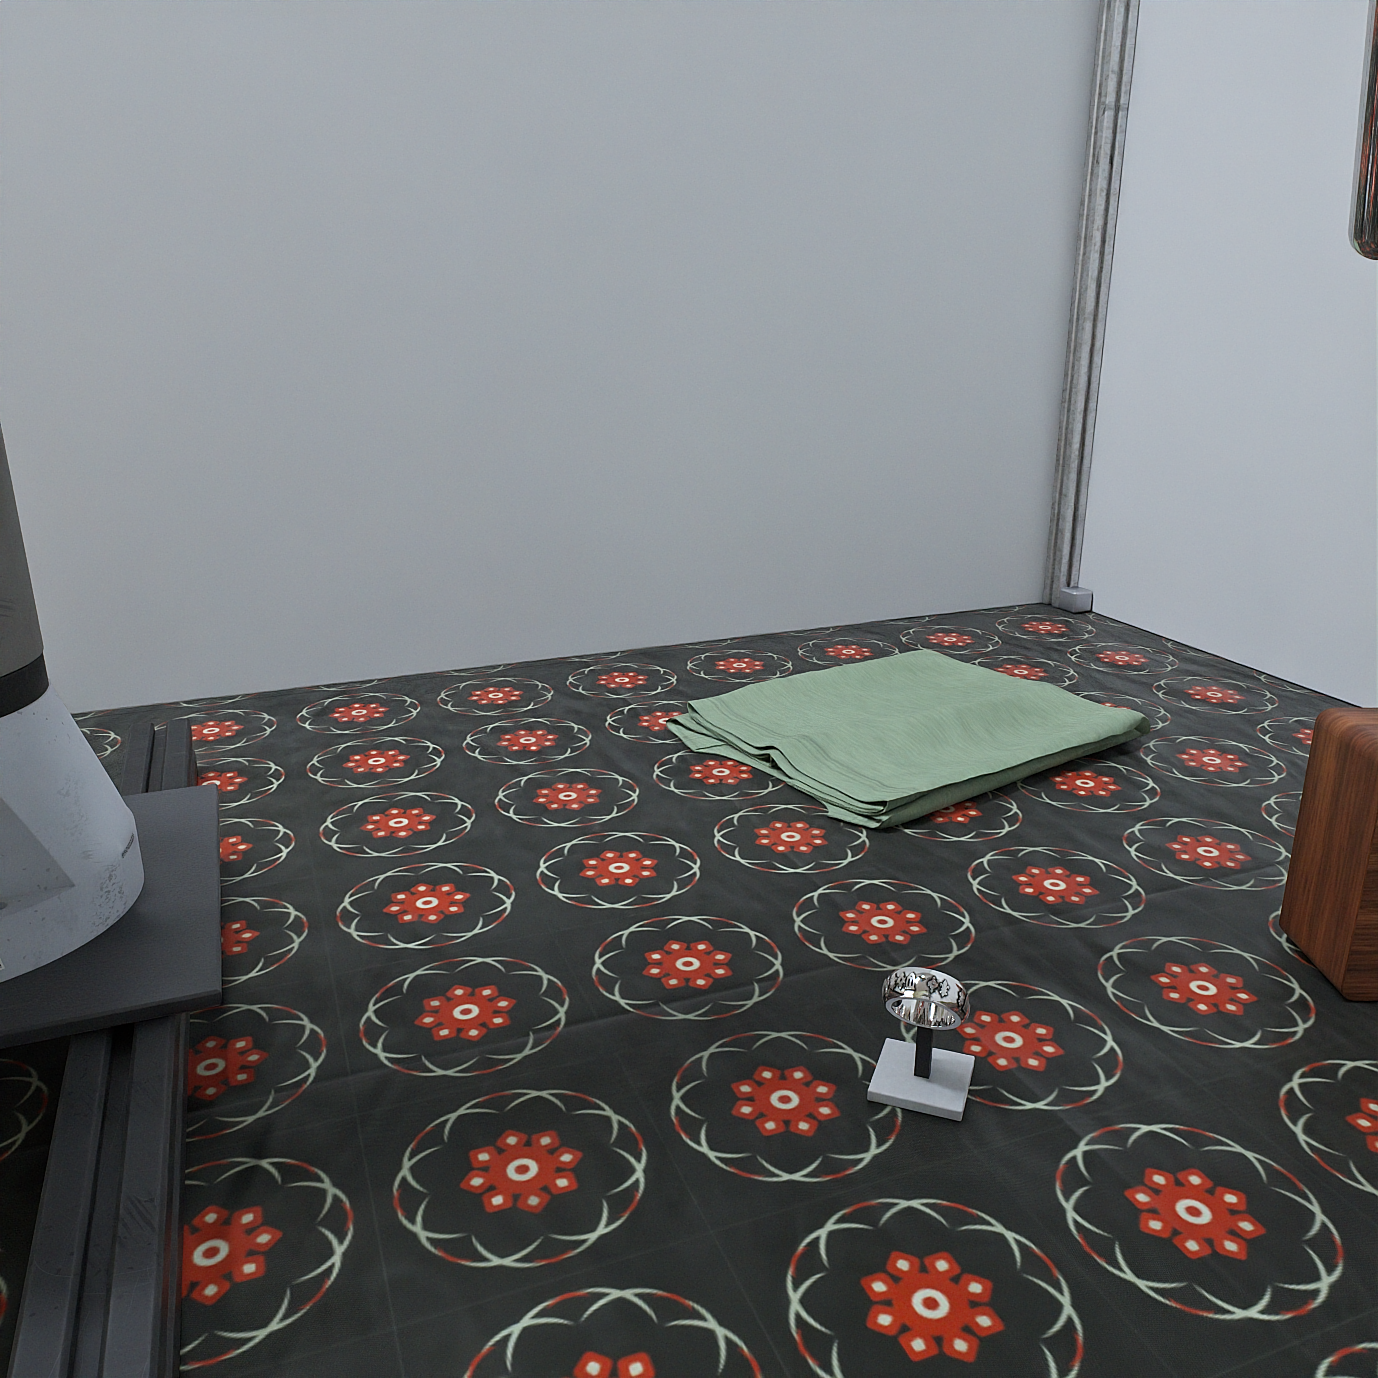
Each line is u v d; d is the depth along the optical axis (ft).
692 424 2.687
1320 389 2.386
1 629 1.242
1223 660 2.701
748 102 2.513
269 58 2.169
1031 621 3.030
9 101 2.048
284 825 1.882
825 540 2.905
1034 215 2.845
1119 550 2.992
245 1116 1.214
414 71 2.263
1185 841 1.811
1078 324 2.955
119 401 2.249
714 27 2.441
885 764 2.024
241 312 2.280
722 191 2.550
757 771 2.085
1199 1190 1.107
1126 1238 1.051
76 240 2.145
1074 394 2.982
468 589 2.612
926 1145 1.167
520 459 2.566
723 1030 1.352
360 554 2.502
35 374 2.185
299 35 2.176
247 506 2.391
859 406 2.828
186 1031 1.312
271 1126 1.199
